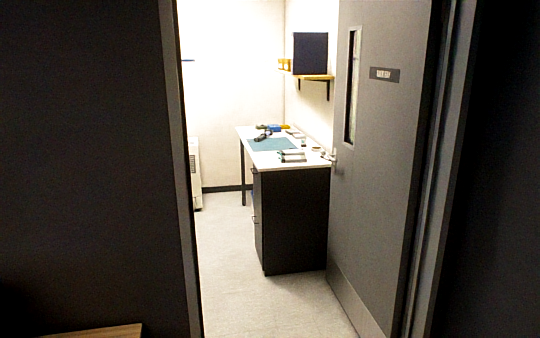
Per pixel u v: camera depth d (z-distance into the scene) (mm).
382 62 1768
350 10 2079
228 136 4454
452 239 1536
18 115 1064
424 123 1525
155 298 1344
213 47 4100
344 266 2454
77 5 1007
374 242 1989
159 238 1273
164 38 1070
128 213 1223
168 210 1247
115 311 1329
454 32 1332
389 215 1806
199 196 4015
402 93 1615
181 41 4016
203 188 4587
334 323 2408
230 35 4096
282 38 4216
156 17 1055
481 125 1374
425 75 1458
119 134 1137
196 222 3839
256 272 2972
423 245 1617
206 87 4222
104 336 1281
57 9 1001
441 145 1457
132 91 1106
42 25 1006
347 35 2145
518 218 1237
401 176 1672
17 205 1144
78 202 1178
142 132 1149
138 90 1108
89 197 1180
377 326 2015
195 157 3866
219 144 4463
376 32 1803
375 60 1835
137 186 1200
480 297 1437
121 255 1265
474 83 1325
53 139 1104
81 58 1050
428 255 1593
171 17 1056
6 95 1042
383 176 1840
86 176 1157
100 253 1248
